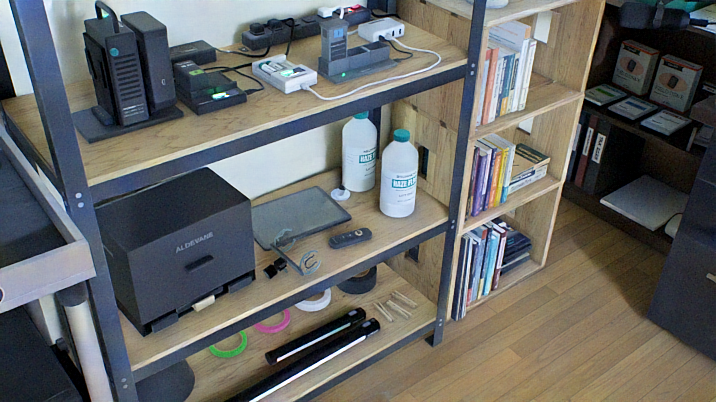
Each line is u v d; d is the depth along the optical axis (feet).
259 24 5.055
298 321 6.442
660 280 6.788
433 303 7.081
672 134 7.507
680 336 6.828
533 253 7.767
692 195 6.211
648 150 8.783
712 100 5.778
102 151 3.894
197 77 4.241
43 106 3.328
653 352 6.785
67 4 4.400
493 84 5.790
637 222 8.126
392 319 6.458
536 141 7.187
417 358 6.635
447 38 5.617
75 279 3.163
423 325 6.468
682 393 6.389
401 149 5.546
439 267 6.785
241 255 4.927
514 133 7.398
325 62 4.663
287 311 6.490
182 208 4.639
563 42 6.495
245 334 6.242
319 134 6.235
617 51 8.435
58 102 3.363
